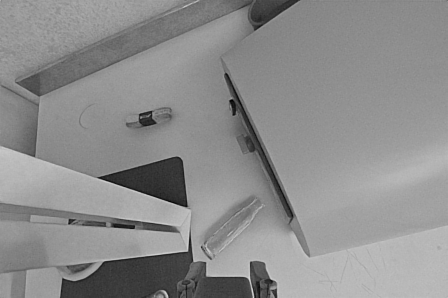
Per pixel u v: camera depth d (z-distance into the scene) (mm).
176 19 519
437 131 173
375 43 203
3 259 124
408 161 177
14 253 131
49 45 499
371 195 185
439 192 178
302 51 229
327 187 192
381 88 190
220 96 459
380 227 194
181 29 544
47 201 159
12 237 134
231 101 343
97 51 526
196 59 513
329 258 313
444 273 281
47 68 524
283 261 324
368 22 212
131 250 229
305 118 206
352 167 187
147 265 361
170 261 356
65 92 568
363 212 189
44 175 150
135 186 420
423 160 175
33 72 528
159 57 542
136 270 362
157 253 271
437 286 278
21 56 501
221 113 443
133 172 433
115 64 567
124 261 372
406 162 177
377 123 185
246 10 539
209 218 370
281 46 243
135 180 425
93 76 568
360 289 293
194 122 449
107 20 492
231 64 268
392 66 192
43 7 436
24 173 139
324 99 204
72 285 375
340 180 189
